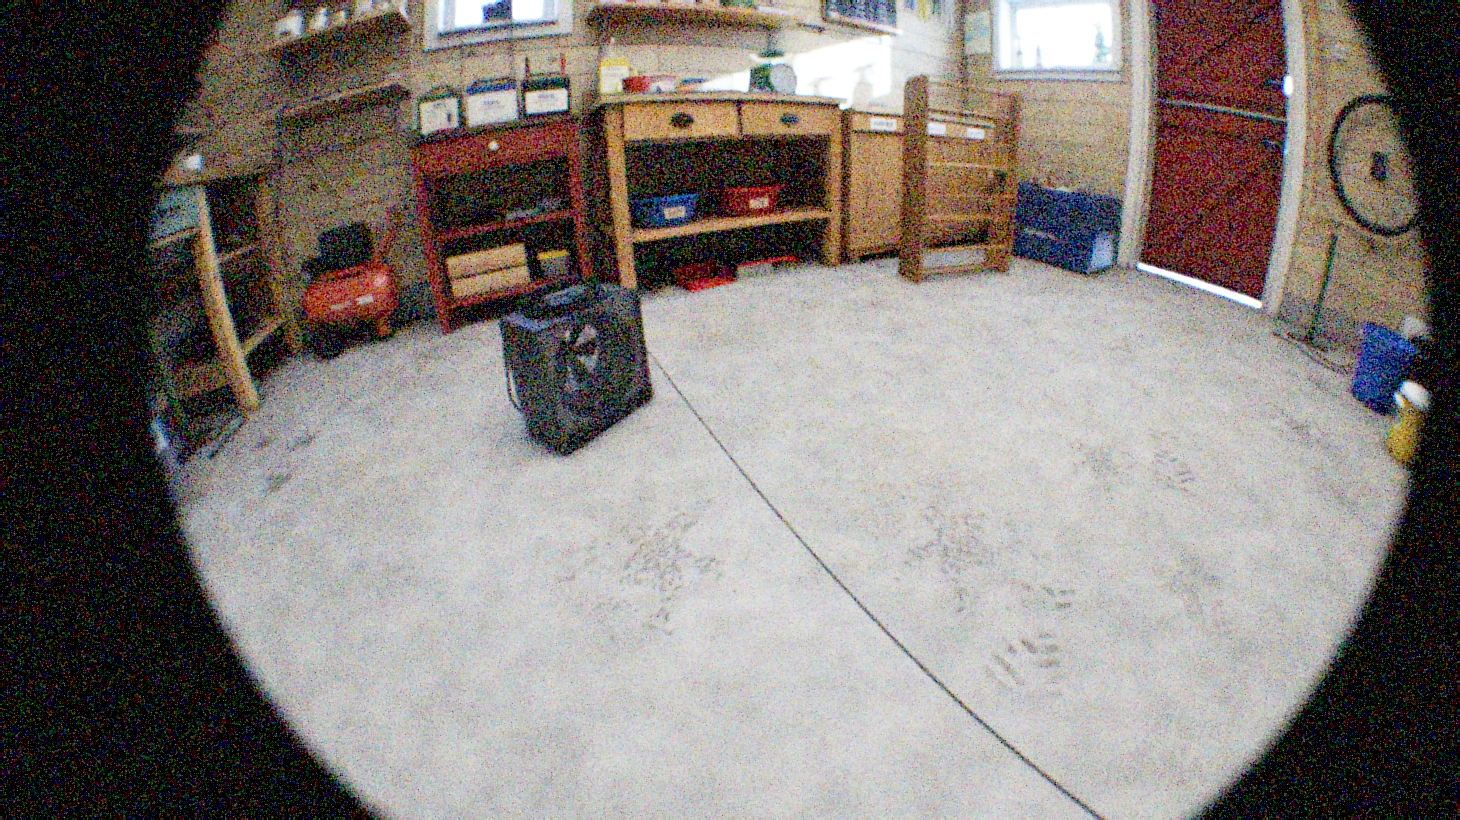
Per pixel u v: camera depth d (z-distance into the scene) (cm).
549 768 31.8
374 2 115.1
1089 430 94.7
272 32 86.4
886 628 54.8
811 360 135.3
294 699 23.1
